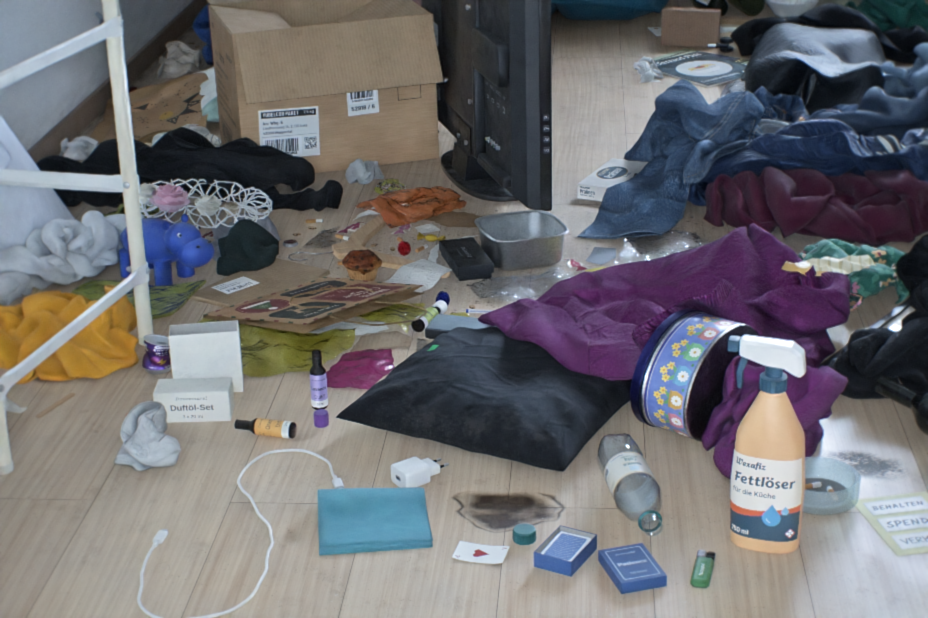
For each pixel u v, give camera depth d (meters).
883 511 2.191
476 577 2.063
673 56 4.569
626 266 2.929
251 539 2.162
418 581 2.057
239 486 2.293
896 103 3.526
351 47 3.532
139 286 2.726
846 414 2.469
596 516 2.199
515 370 2.469
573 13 4.902
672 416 2.326
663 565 2.080
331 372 2.645
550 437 2.300
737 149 3.286
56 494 2.289
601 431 2.434
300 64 3.497
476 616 1.980
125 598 2.035
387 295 2.915
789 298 2.692
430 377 2.436
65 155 3.774
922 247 2.639
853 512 2.194
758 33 4.598
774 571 2.060
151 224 3.021
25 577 2.086
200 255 2.971
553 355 2.475
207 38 4.540
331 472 2.320
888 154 3.225
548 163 3.197
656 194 3.301
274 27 3.621
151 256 3.009
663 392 2.321
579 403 2.380
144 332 2.758
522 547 2.128
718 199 3.241
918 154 3.223
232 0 3.788
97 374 2.638
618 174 3.490
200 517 2.220
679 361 2.320
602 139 3.847
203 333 2.592
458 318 2.800
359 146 3.650
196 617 1.985
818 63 3.896
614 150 3.763
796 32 4.289
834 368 2.559
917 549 2.100
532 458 2.288
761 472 2.059
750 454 2.058
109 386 2.620
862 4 4.815
